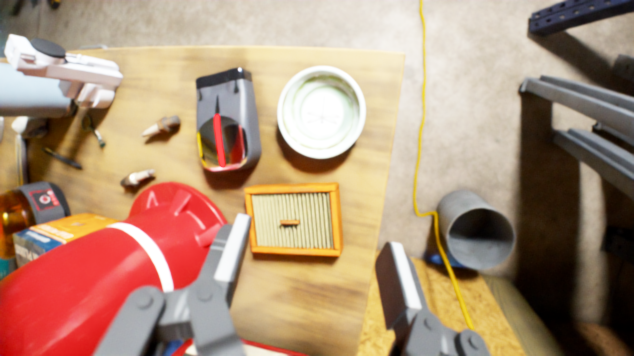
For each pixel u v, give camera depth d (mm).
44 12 1685
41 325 158
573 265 972
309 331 334
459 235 1082
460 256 899
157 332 81
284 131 288
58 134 436
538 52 933
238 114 292
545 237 994
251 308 354
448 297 865
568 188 953
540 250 1003
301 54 297
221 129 297
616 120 478
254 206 314
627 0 574
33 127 416
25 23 1776
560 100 694
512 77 969
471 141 1036
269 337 352
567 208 961
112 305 213
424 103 1060
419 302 112
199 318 80
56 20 1644
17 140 459
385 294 125
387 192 1148
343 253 309
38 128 428
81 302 193
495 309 814
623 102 503
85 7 1543
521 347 660
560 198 965
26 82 323
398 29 1063
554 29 844
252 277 348
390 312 116
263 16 1213
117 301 218
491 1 956
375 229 296
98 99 360
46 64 272
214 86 305
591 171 923
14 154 495
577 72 902
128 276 239
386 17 1070
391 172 1134
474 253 934
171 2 1346
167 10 1358
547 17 831
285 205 306
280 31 1199
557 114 938
